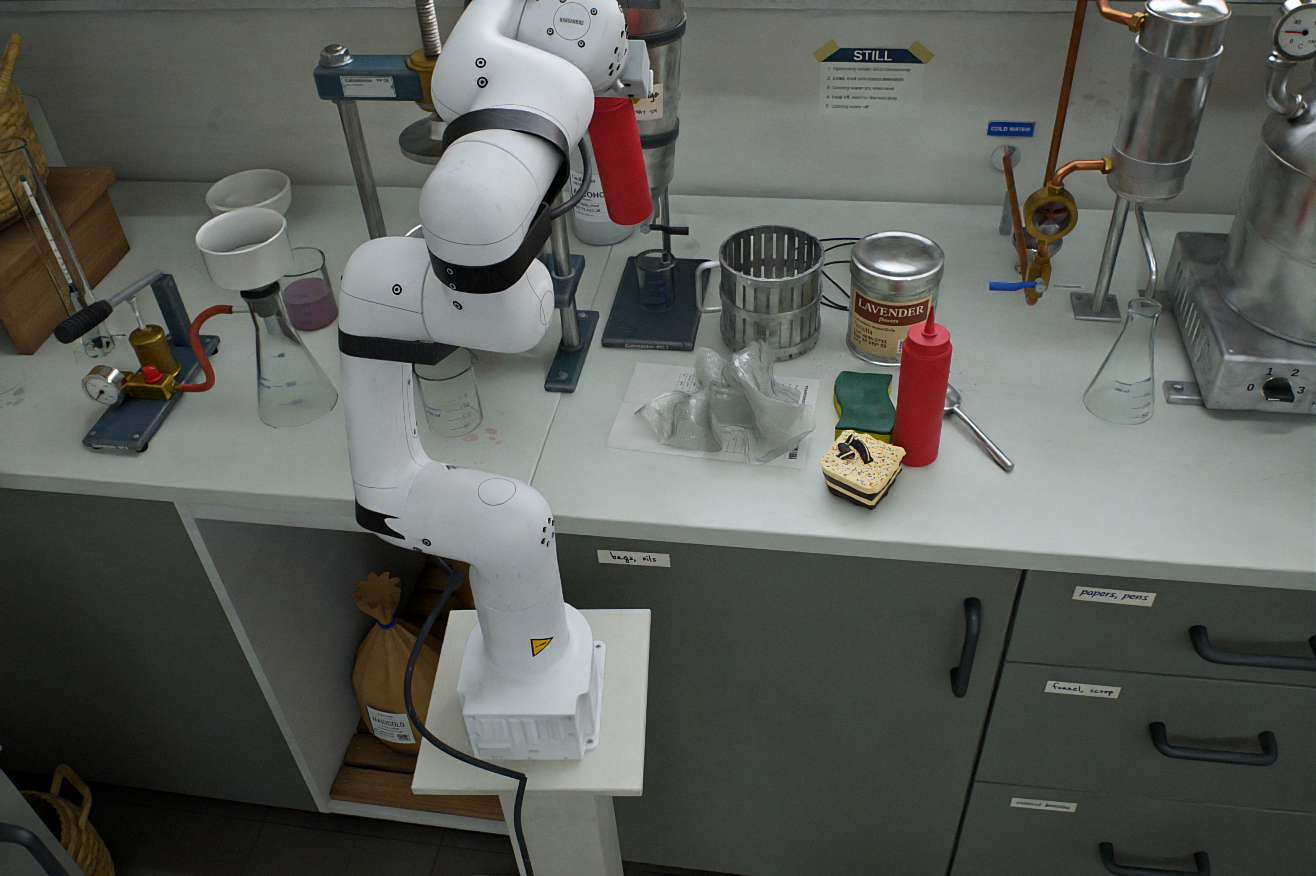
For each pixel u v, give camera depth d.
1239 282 1.312
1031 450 1.300
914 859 1.648
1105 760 1.418
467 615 1.202
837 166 1.741
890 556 1.221
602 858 1.237
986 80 1.614
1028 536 1.199
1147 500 1.229
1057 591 1.230
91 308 1.317
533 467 1.325
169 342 1.526
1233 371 1.276
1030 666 1.320
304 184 1.918
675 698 1.473
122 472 1.357
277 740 1.751
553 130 0.825
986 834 1.574
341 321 0.886
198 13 1.737
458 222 0.773
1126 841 1.532
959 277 1.576
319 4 1.650
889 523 1.225
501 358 1.490
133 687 1.716
